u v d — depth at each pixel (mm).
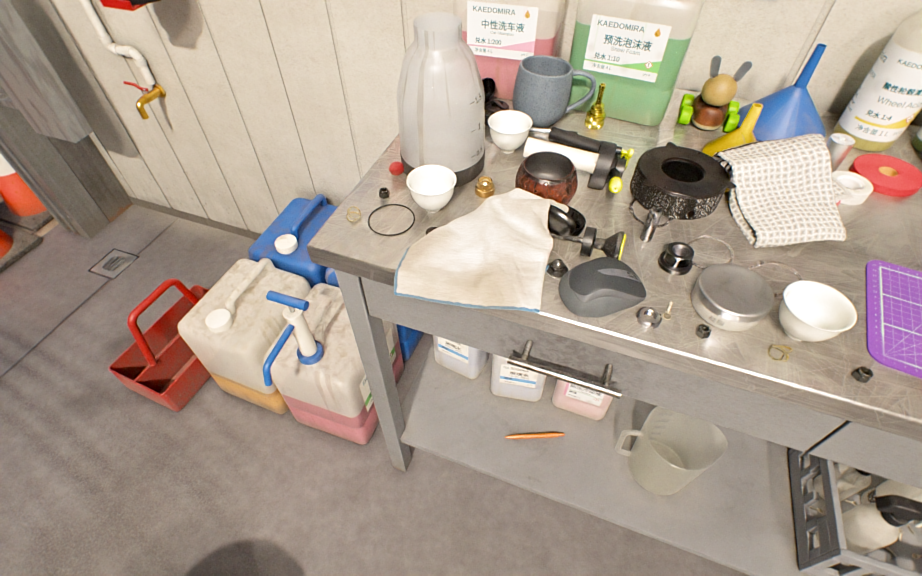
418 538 1216
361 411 1255
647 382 649
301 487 1304
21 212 2016
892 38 711
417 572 1168
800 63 855
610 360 645
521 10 794
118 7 1098
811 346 551
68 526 1253
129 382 1428
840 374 527
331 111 1321
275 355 1014
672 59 757
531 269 624
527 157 698
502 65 872
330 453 1363
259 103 1398
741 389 591
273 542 1218
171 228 1990
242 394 1435
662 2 713
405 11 1050
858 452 594
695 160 710
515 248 634
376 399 1029
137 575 1177
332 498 1284
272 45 1240
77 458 1369
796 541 1014
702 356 546
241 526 1244
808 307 562
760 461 1124
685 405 655
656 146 812
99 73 1563
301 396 1251
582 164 716
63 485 1321
